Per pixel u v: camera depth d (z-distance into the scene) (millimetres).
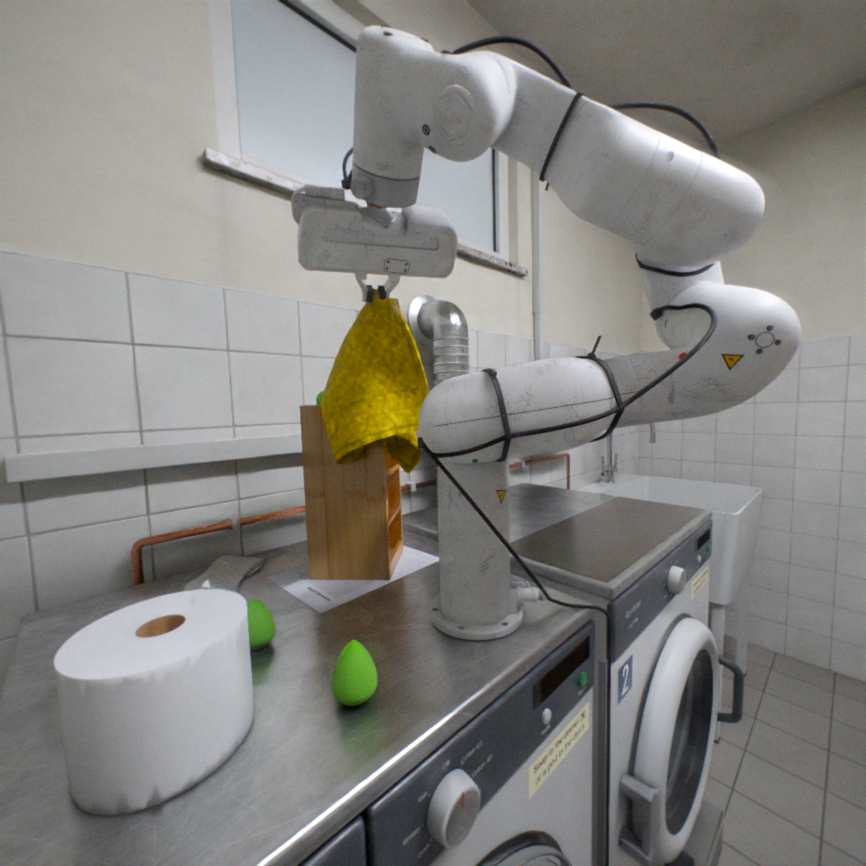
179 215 728
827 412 1722
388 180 410
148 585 650
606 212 374
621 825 665
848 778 1278
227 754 319
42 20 598
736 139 1880
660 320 493
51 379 617
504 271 1390
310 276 905
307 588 620
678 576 753
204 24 742
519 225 1438
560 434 379
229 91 811
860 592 1691
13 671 439
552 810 498
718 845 1047
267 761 317
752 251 1869
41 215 607
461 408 393
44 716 371
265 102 884
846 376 1671
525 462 1463
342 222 449
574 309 1738
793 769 1314
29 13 589
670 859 717
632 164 344
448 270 529
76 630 519
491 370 391
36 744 340
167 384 721
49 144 609
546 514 997
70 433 635
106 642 311
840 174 1642
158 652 296
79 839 262
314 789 292
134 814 278
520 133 427
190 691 293
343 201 445
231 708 324
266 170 806
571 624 508
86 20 632
